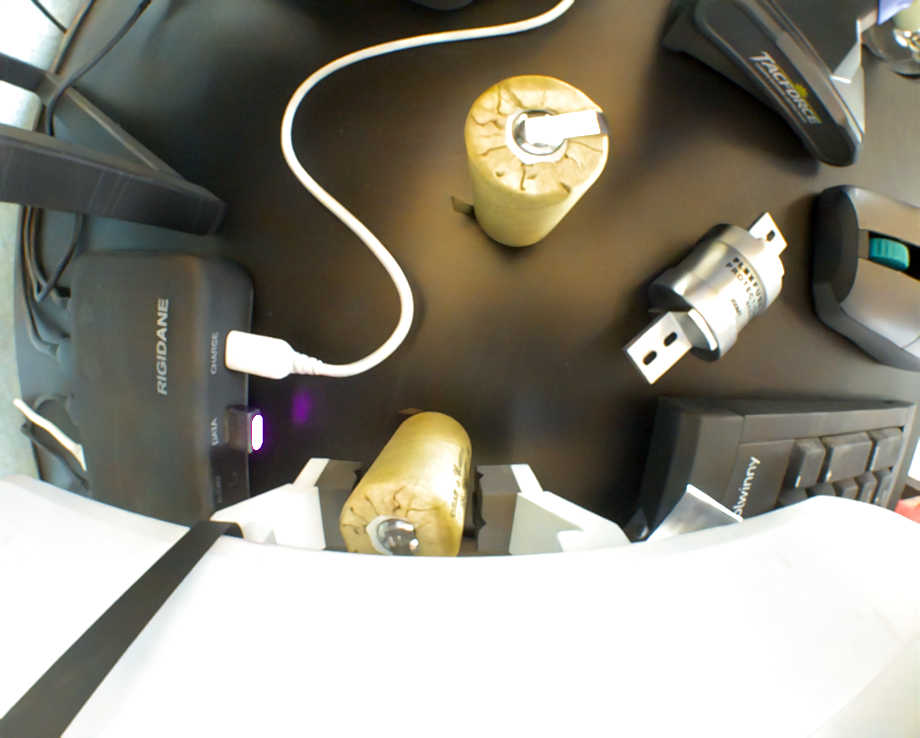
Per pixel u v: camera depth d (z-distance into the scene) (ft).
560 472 0.370
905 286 0.188
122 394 0.309
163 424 0.306
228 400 0.344
